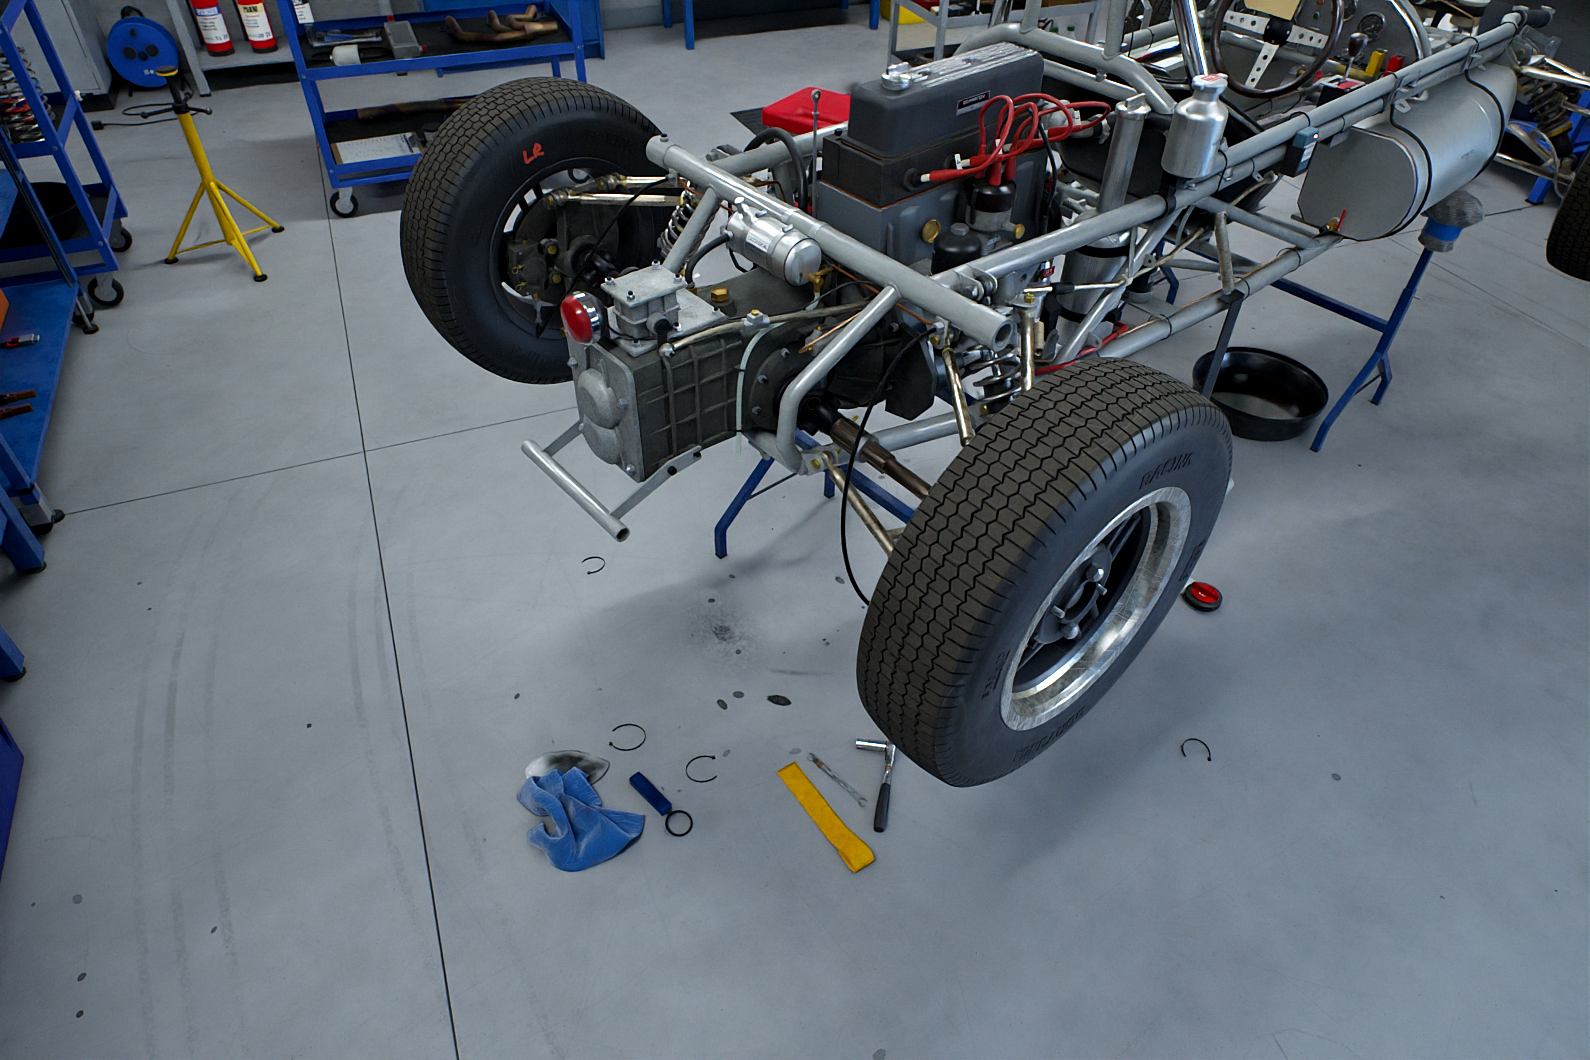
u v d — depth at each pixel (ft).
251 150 13.963
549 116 5.850
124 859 6.094
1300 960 5.752
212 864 6.079
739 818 6.369
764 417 5.216
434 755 6.680
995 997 5.570
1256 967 5.718
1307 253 7.100
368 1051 5.309
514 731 6.833
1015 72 5.307
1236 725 6.968
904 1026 5.448
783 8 19.120
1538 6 14.526
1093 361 3.905
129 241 11.670
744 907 5.932
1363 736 6.917
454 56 11.776
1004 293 5.014
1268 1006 5.558
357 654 7.310
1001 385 4.754
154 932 5.763
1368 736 6.918
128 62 15.147
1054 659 4.603
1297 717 7.028
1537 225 12.875
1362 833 6.362
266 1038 5.349
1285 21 7.186
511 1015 5.456
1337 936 5.861
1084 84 5.774
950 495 3.602
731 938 5.793
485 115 5.769
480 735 6.804
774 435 5.344
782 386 5.094
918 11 14.336
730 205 5.555
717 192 5.484
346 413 9.477
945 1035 5.417
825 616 7.662
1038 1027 5.455
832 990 5.584
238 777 6.531
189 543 8.139
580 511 8.505
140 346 10.267
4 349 9.295
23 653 7.266
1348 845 6.298
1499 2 14.846
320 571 7.929
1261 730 6.941
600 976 5.620
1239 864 6.190
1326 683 7.258
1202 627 7.641
